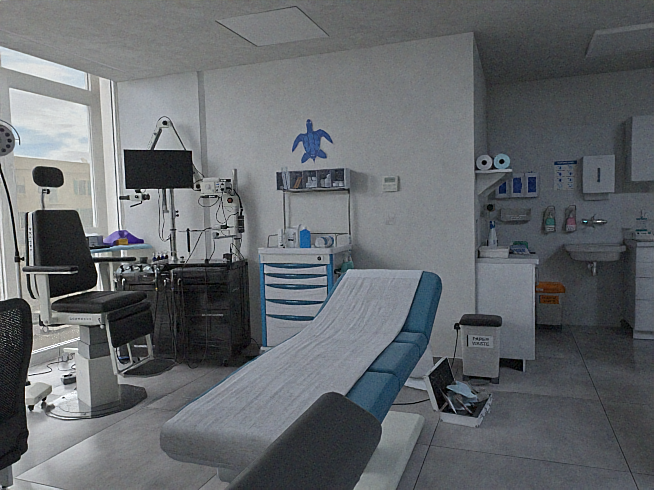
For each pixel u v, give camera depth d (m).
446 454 2.575
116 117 5.260
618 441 2.664
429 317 2.711
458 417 2.919
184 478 2.412
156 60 4.202
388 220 4.047
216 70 4.496
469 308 3.890
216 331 4.055
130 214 4.912
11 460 1.858
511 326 3.814
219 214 4.599
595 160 4.938
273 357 2.179
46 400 3.500
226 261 4.241
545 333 4.946
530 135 5.268
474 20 3.501
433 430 2.858
